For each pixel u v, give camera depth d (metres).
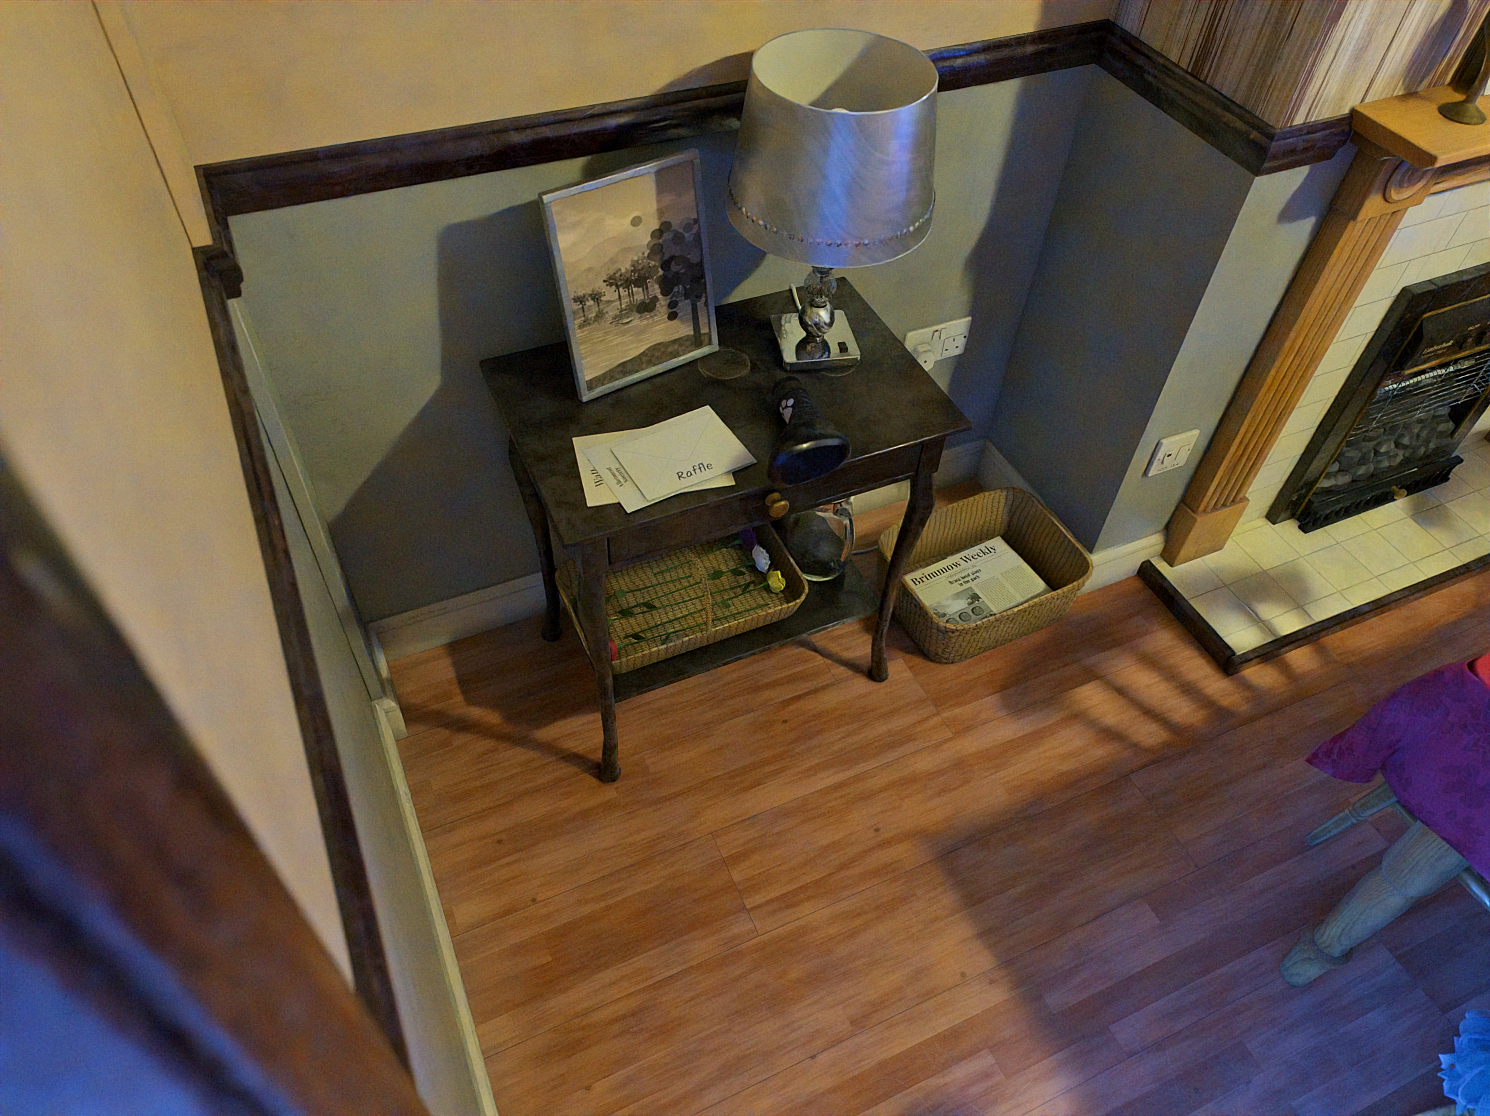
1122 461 1.972
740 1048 1.594
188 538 0.579
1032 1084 1.583
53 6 0.733
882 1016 1.635
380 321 1.528
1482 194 1.799
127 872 0.264
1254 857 1.842
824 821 1.844
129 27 1.011
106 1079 0.271
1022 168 1.848
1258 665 2.116
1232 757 1.973
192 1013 0.290
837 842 1.819
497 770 1.877
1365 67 1.473
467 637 2.064
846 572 1.952
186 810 0.298
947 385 2.177
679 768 1.898
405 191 1.410
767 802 1.862
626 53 1.407
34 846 0.218
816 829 1.833
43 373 0.394
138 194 0.856
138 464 0.510
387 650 1.995
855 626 2.129
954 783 1.906
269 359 1.497
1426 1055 1.643
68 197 0.555
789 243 1.382
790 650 2.082
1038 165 1.859
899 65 1.426
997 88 1.706
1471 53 1.549
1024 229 1.955
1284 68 1.447
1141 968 1.705
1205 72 1.564
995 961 1.699
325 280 1.450
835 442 1.424
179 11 1.168
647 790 1.866
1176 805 1.901
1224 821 1.885
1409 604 2.242
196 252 1.167
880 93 1.475
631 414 1.532
